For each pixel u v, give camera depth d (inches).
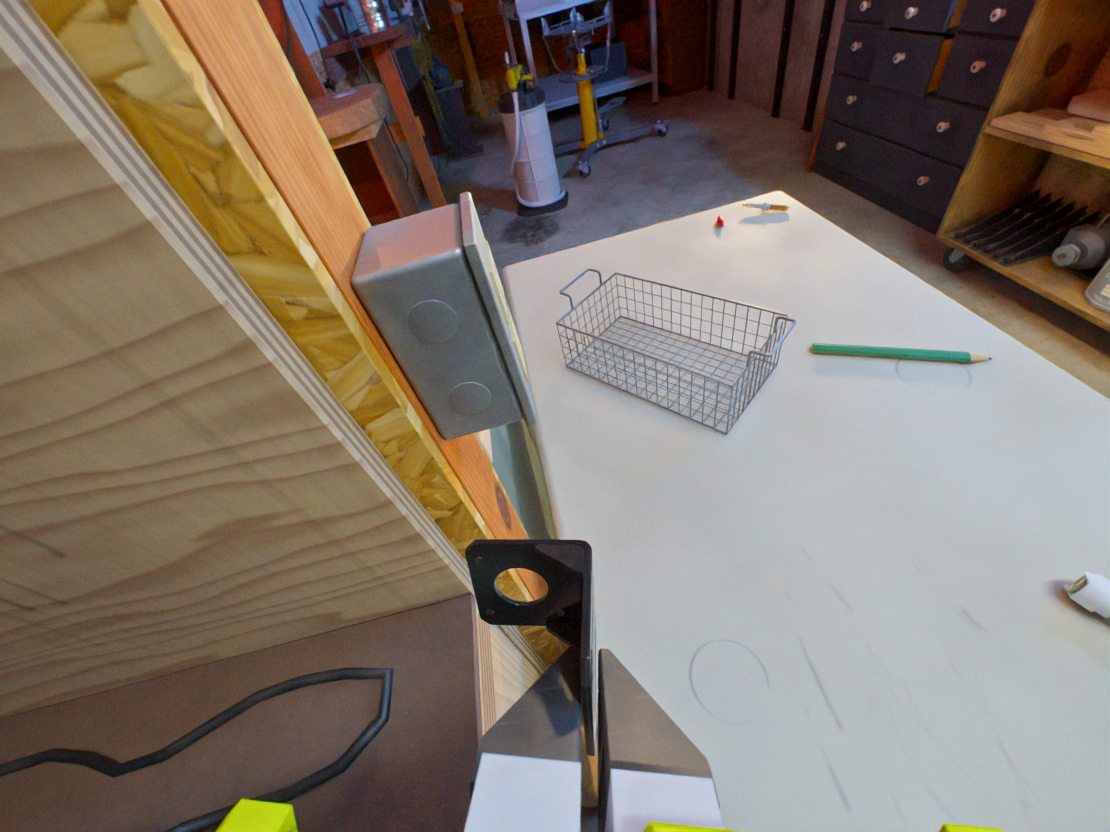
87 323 5.19
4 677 10.55
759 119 126.31
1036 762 10.33
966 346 19.18
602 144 129.73
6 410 5.77
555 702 5.14
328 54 78.97
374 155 64.66
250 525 8.29
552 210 109.49
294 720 10.51
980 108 60.98
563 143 146.34
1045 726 10.71
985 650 11.96
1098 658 11.37
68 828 9.84
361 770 9.56
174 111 4.61
